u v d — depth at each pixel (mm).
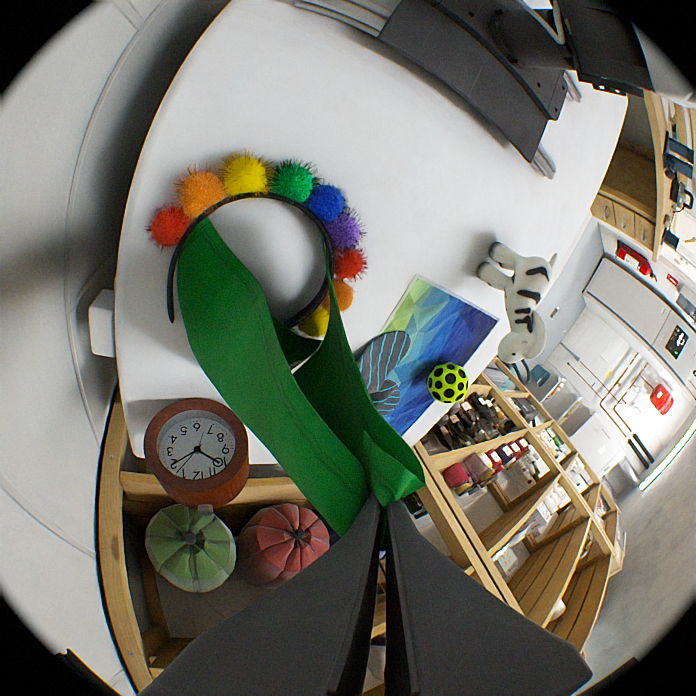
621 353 2238
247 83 107
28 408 101
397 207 212
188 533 293
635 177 600
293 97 126
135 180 120
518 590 617
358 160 174
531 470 1515
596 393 2437
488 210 244
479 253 281
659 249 657
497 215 253
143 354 204
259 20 71
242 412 132
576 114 172
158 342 205
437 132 173
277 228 189
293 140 148
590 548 851
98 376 304
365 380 327
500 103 139
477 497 1264
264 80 110
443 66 111
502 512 1226
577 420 2646
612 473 1998
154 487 328
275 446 104
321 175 173
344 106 141
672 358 1306
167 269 171
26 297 92
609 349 2400
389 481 70
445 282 291
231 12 58
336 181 180
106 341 191
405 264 255
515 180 227
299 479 89
